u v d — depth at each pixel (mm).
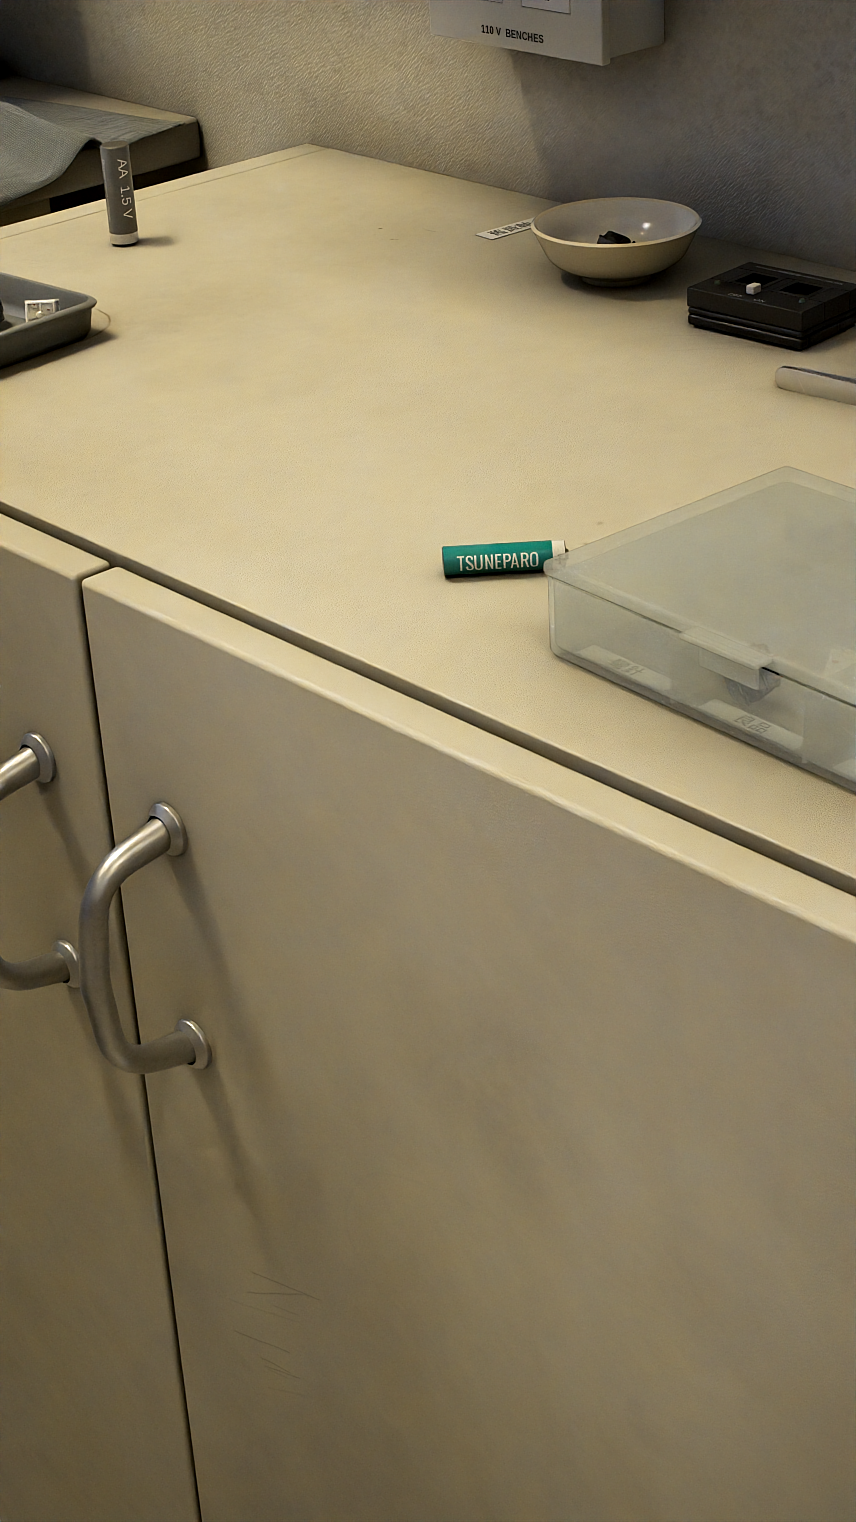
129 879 937
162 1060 928
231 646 828
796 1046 684
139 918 942
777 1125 702
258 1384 1011
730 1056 707
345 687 796
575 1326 818
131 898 941
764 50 1139
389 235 1235
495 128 1290
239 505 929
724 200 1190
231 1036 922
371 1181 883
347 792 804
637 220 1175
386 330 1103
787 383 1008
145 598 865
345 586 858
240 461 969
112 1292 1086
